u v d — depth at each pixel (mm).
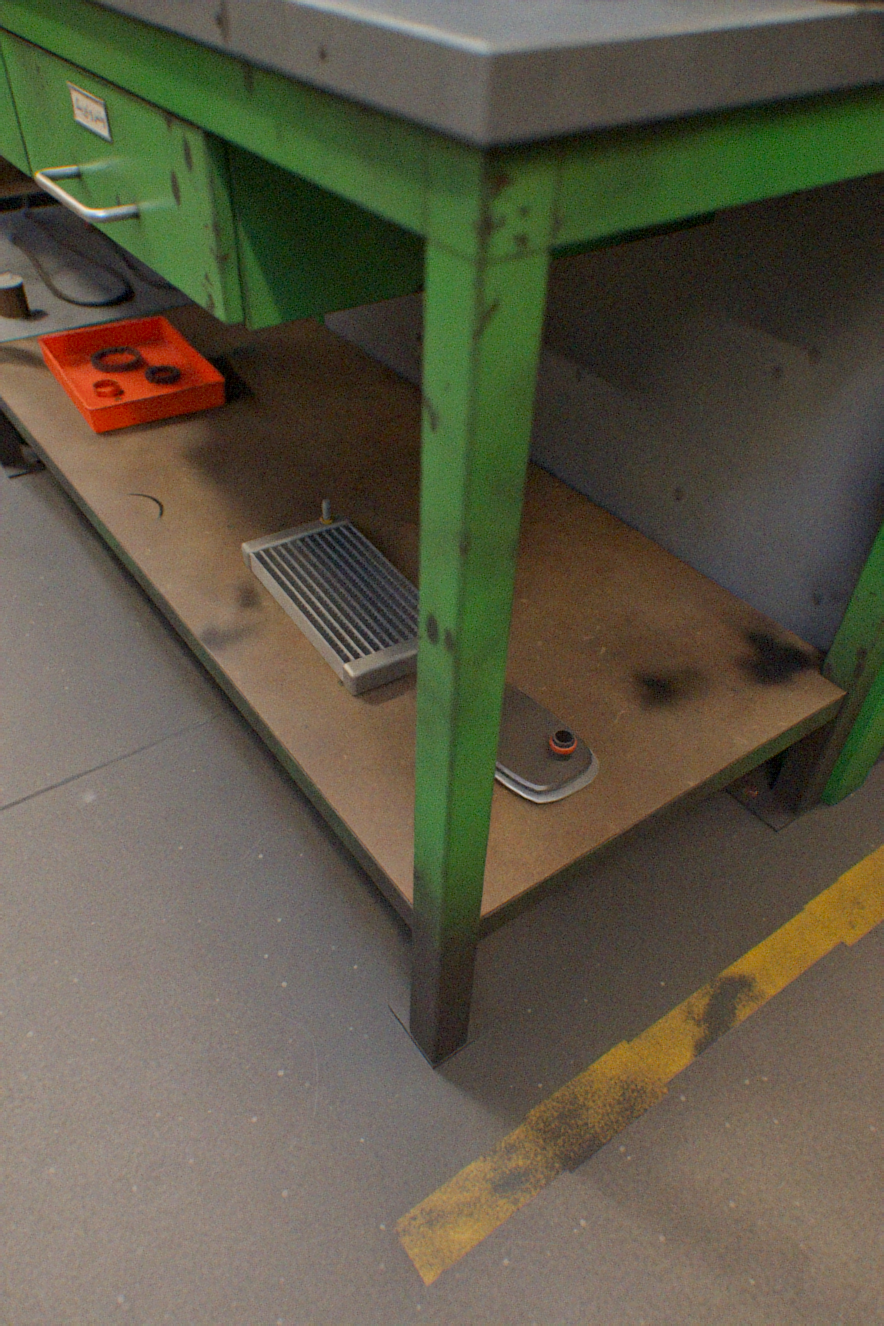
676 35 410
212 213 648
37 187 2440
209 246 672
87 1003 999
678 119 452
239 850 1153
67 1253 827
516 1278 821
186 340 1646
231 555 1242
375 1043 974
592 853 902
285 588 1144
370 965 1040
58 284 1998
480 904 806
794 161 516
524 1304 807
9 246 2162
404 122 437
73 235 2234
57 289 1944
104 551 1619
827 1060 975
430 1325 794
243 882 1118
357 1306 803
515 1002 1012
